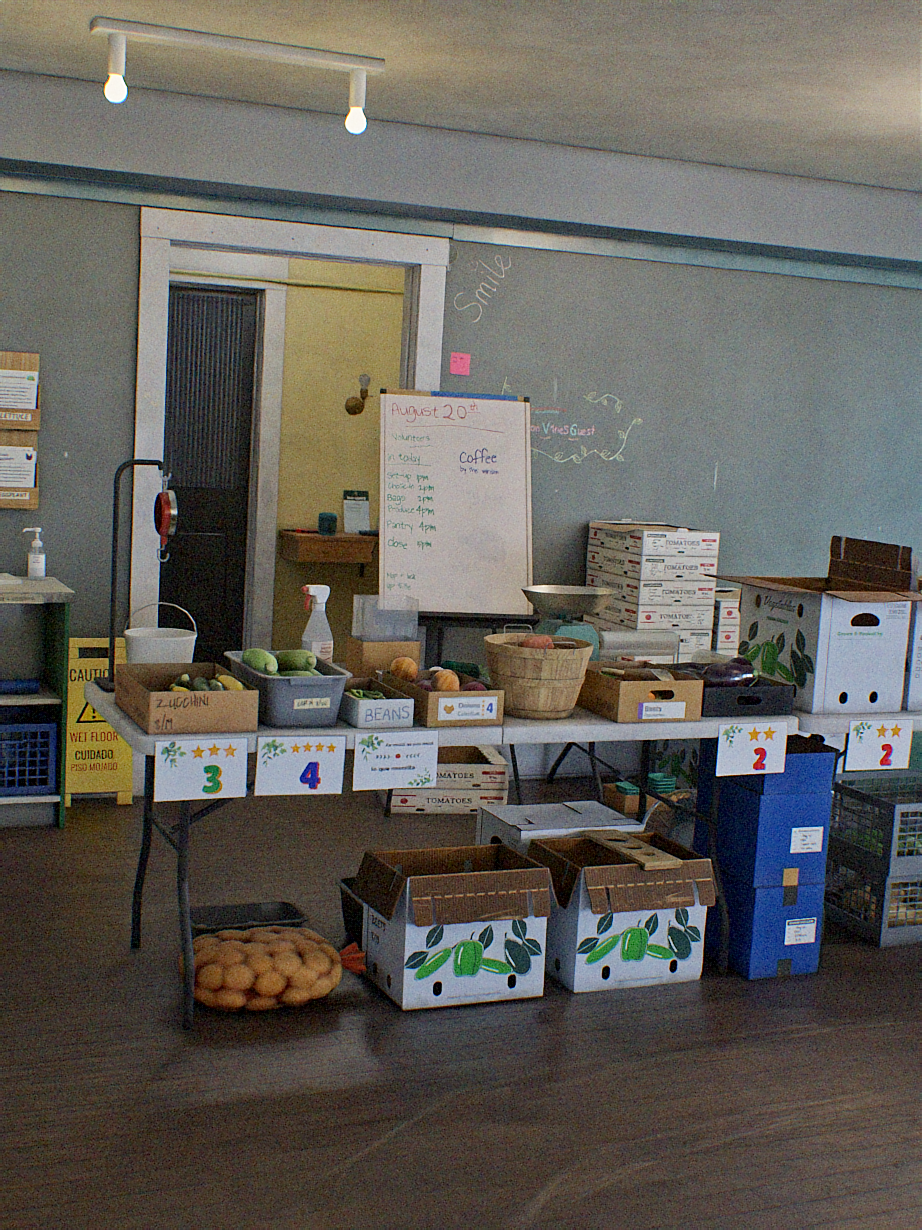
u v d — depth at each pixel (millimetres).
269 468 8229
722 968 4468
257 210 5956
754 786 4405
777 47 4352
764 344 6928
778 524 7086
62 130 5360
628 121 5542
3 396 5645
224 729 3756
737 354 6882
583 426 6639
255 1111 3445
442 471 6245
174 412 8104
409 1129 3401
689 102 5157
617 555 6456
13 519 5785
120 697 3979
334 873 5235
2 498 5698
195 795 3724
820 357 7051
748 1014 4184
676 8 4006
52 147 5355
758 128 5533
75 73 5259
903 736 4520
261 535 8262
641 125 5602
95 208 5747
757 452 6991
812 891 4489
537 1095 3609
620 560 6433
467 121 5716
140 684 3765
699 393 6835
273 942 4067
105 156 5427
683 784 6569
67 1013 3928
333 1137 3343
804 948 4505
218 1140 3300
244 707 3768
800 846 4450
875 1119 3584
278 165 5663
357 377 8368
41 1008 3950
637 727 4172
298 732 3815
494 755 6266
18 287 5680
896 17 3972
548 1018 4076
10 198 5628
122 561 5962
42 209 5676
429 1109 3504
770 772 4360
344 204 5994
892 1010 4274
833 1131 3510
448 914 4043
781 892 4445
